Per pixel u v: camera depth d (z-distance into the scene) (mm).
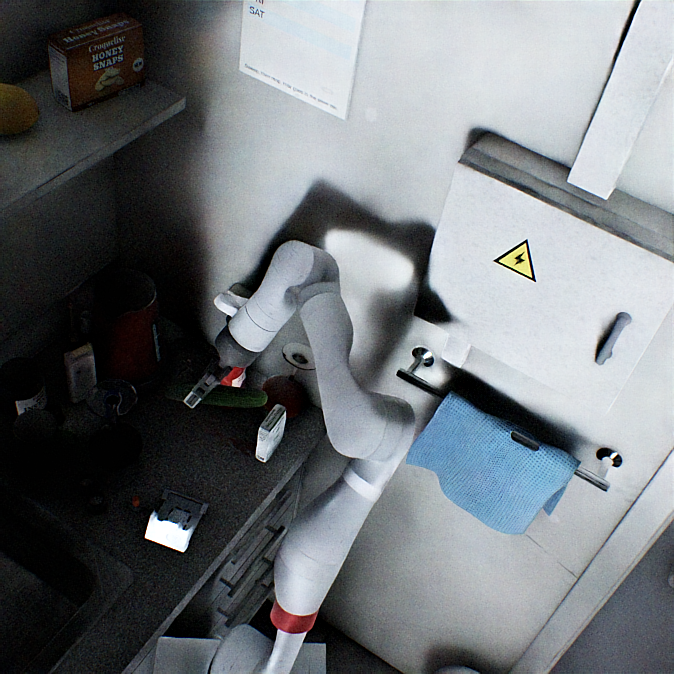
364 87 1289
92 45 1298
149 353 1707
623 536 1546
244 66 1380
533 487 1471
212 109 1483
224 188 1585
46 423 1595
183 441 1685
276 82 1365
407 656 2278
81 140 1302
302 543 1158
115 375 1716
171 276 1836
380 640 2306
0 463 1589
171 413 1727
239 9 1328
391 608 2172
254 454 1689
